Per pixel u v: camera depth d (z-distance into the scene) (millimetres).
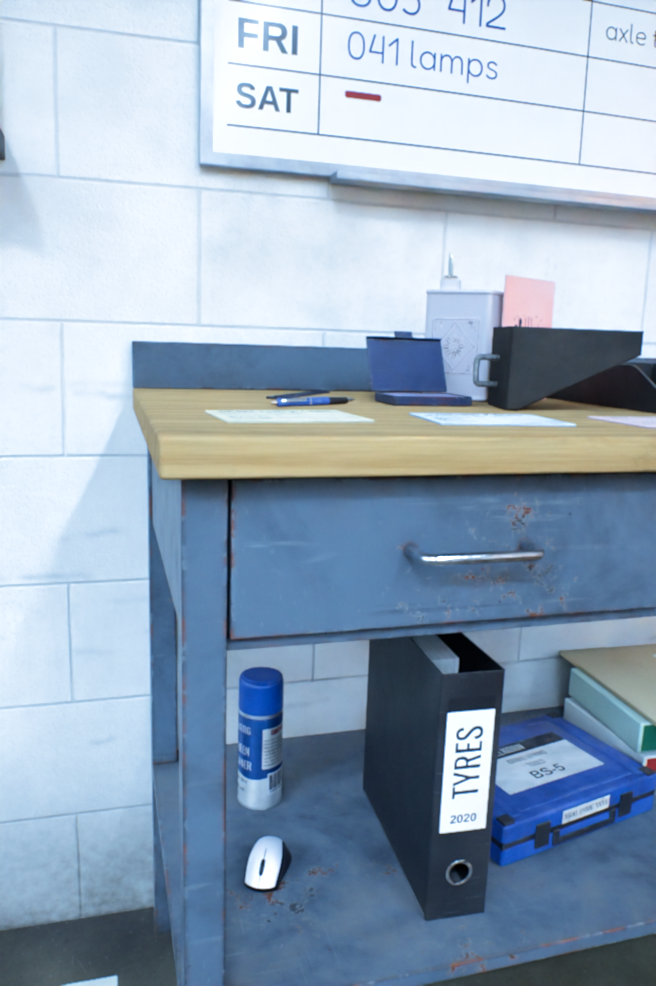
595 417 897
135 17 1095
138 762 1311
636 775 1137
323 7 1146
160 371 1170
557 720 1300
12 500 1174
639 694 1301
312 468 648
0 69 1060
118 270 1154
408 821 979
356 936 895
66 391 1166
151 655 1210
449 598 743
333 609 711
